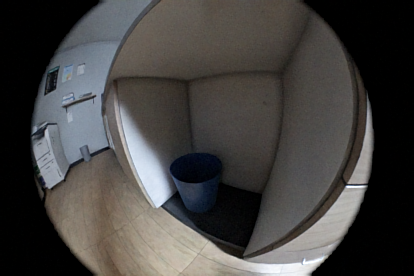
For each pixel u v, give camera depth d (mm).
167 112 531
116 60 146
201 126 674
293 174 174
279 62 213
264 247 126
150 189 483
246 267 175
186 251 318
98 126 1480
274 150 456
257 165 538
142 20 58
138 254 227
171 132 580
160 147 526
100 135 1554
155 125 479
